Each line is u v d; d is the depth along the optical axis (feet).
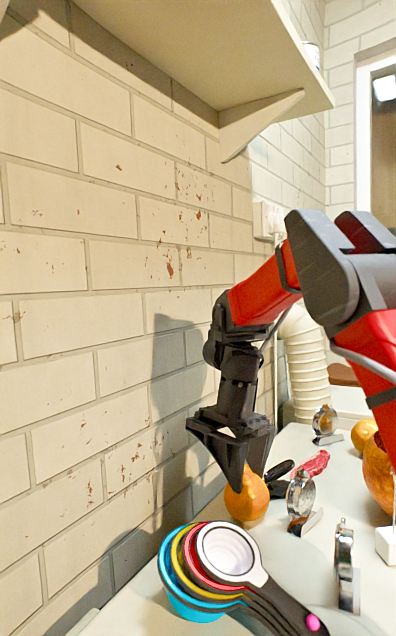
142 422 2.086
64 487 1.654
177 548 1.381
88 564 1.777
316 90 2.455
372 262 1.112
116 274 1.891
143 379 2.084
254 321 1.784
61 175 1.605
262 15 1.748
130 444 2.008
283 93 2.471
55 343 1.598
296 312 3.313
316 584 1.520
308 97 2.547
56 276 1.595
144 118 2.044
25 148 1.460
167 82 2.207
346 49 4.971
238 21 1.777
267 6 1.699
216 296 2.757
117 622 1.388
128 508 2.006
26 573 1.503
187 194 2.409
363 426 2.575
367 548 1.709
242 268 3.114
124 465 1.973
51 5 1.552
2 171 1.385
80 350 1.711
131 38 1.860
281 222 3.283
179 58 2.042
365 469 1.898
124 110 1.913
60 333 1.618
